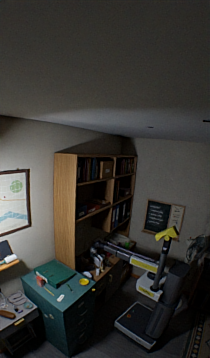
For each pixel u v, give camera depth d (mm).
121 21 201
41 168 1470
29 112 983
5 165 1162
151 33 223
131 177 2630
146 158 2503
